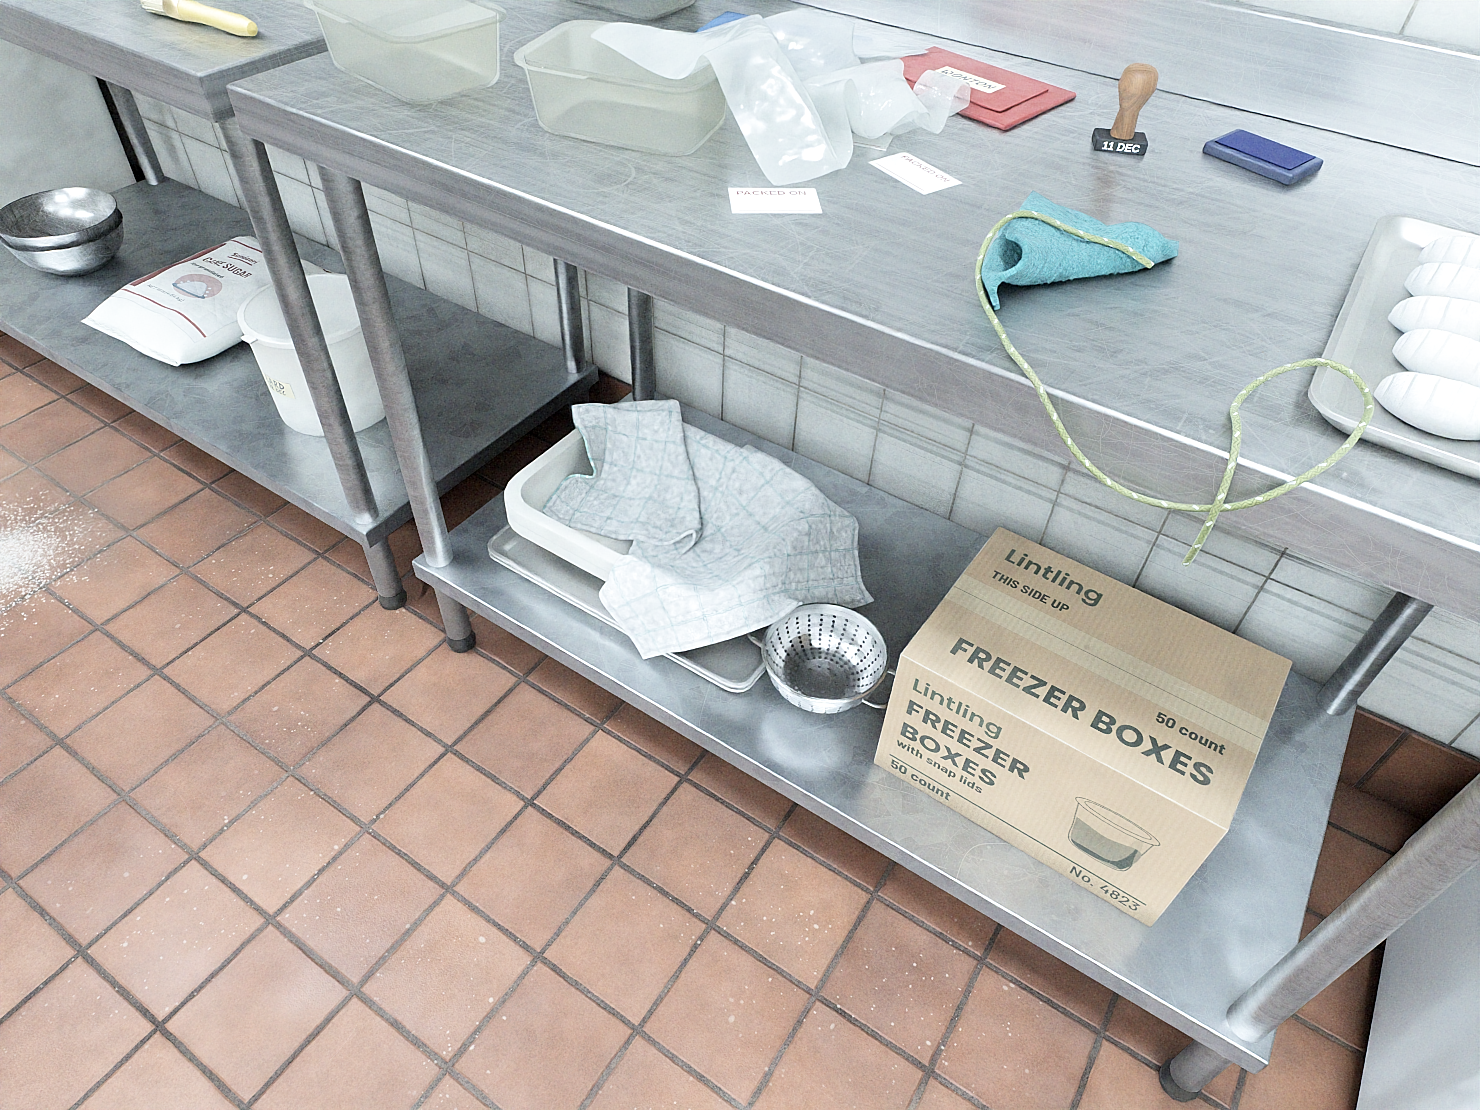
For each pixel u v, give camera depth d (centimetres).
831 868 133.2
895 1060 116.1
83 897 126.3
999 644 107.9
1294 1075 116.7
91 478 183.0
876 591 143.0
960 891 112.0
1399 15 91.1
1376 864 136.8
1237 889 111.9
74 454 187.6
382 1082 112.3
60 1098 109.8
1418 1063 101.5
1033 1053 117.3
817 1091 113.4
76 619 158.9
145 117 226.3
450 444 163.0
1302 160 88.5
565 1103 111.5
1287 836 117.0
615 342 180.4
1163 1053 117.8
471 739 145.6
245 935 123.6
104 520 175.3
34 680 150.0
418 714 148.4
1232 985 104.1
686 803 139.4
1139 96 87.2
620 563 126.6
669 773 142.7
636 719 149.3
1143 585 145.9
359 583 166.9
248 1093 110.9
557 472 143.8
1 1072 111.5
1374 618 128.2
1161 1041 118.8
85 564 167.5
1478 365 62.9
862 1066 115.5
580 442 146.4
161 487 182.0
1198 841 95.8
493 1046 115.5
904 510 155.8
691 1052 115.9
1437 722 132.0
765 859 133.7
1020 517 151.4
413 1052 114.7
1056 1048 117.8
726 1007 119.7
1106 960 105.5
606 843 134.5
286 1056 113.8
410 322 188.7
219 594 163.9
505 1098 111.6
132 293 177.0
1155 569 143.0
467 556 144.8
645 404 150.0
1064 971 124.4
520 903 128.0
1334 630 132.5
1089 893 110.9
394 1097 111.2
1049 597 113.3
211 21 103.7
